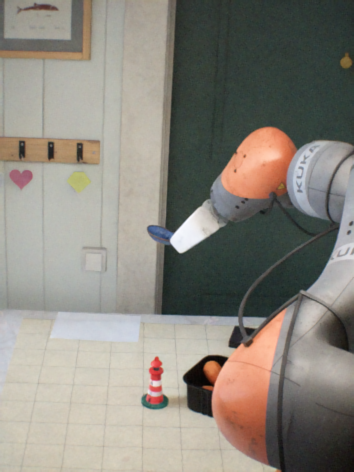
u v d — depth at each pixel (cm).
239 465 163.5
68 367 194.8
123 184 222.9
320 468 103.3
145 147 219.3
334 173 142.5
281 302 242.9
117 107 216.8
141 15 207.2
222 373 111.5
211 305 243.8
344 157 143.1
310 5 213.6
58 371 192.7
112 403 181.9
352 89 221.4
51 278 233.7
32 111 217.1
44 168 222.5
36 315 218.7
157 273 233.2
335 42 217.0
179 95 222.2
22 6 205.7
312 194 145.9
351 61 218.1
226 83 221.1
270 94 222.1
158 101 215.0
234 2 213.5
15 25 207.4
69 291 235.1
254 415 105.3
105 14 208.2
